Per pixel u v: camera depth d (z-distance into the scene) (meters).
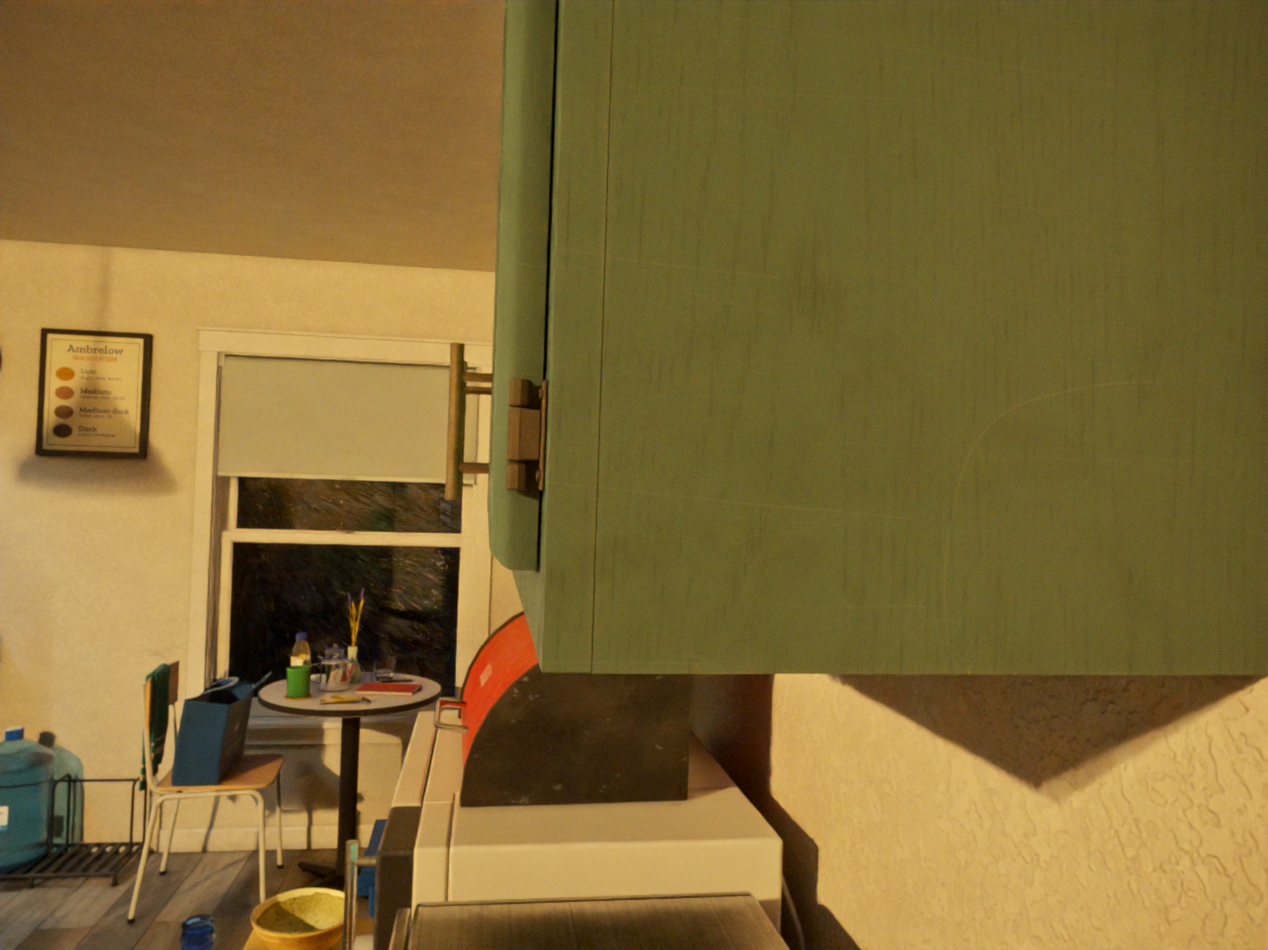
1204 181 0.386
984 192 0.371
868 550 0.362
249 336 3.795
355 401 3.877
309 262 3.853
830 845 0.859
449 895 0.807
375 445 3.886
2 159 2.730
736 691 1.190
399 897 0.800
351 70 2.065
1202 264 0.386
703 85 0.355
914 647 0.364
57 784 3.678
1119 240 0.380
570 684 0.926
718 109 0.356
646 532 0.349
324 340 3.839
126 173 2.821
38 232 3.549
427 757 1.078
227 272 3.804
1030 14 0.376
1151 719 0.455
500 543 0.371
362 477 3.873
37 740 3.670
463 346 0.775
